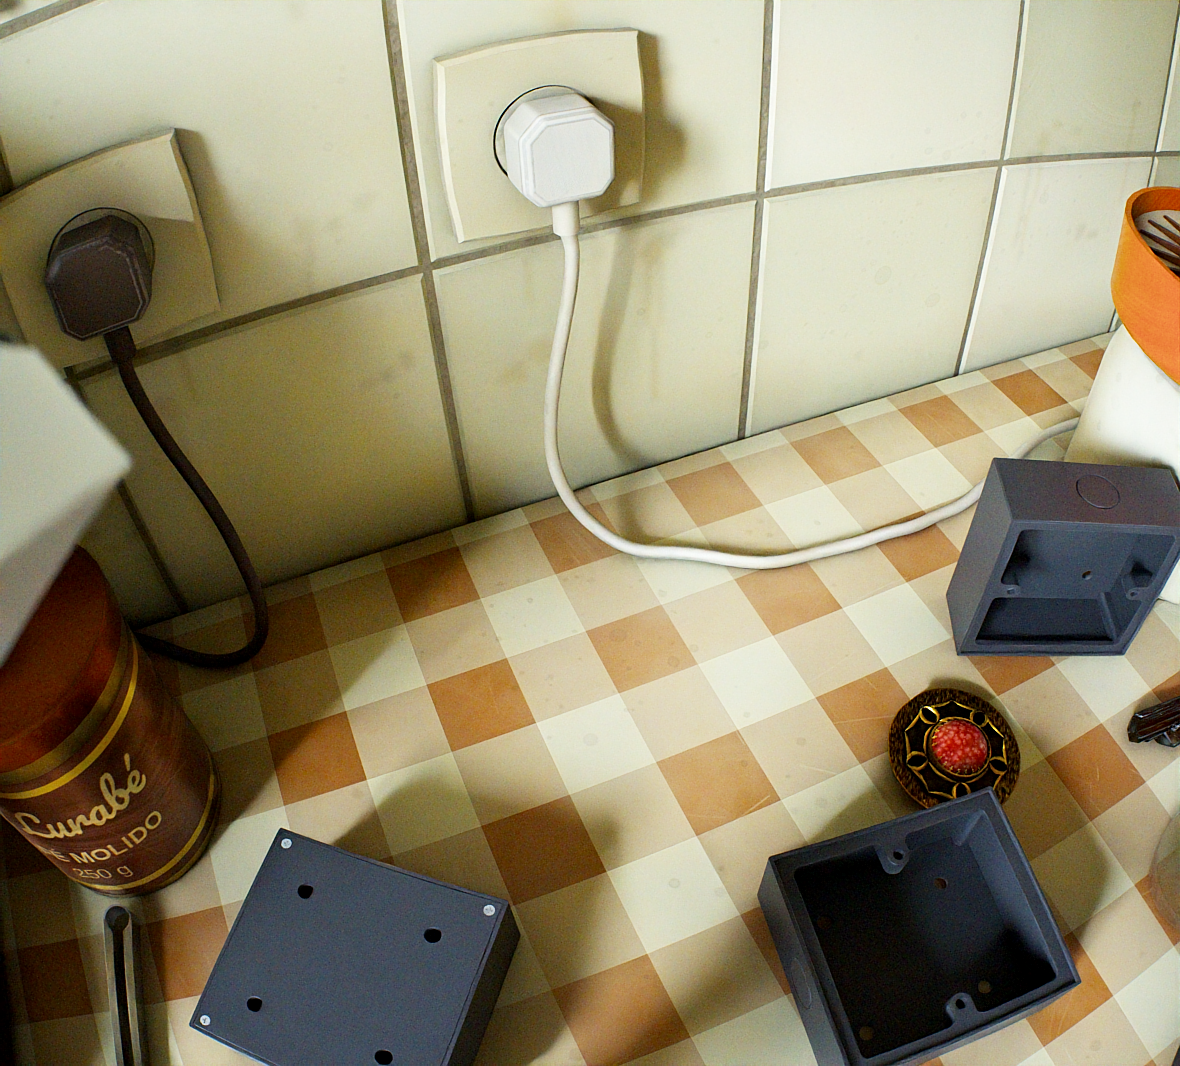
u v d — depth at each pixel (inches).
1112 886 11.88
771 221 15.86
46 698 9.36
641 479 18.48
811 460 18.75
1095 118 16.89
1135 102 16.94
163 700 11.99
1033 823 12.85
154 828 11.60
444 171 12.59
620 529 17.54
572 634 15.84
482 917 10.94
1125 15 15.02
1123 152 18.00
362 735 14.47
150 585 15.67
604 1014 11.23
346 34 10.77
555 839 13.17
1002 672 14.90
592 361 16.50
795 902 11.02
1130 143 17.81
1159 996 10.35
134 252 10.45
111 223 10.38
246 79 10.61
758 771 13.86
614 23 12.18
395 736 14.46
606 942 12.00
